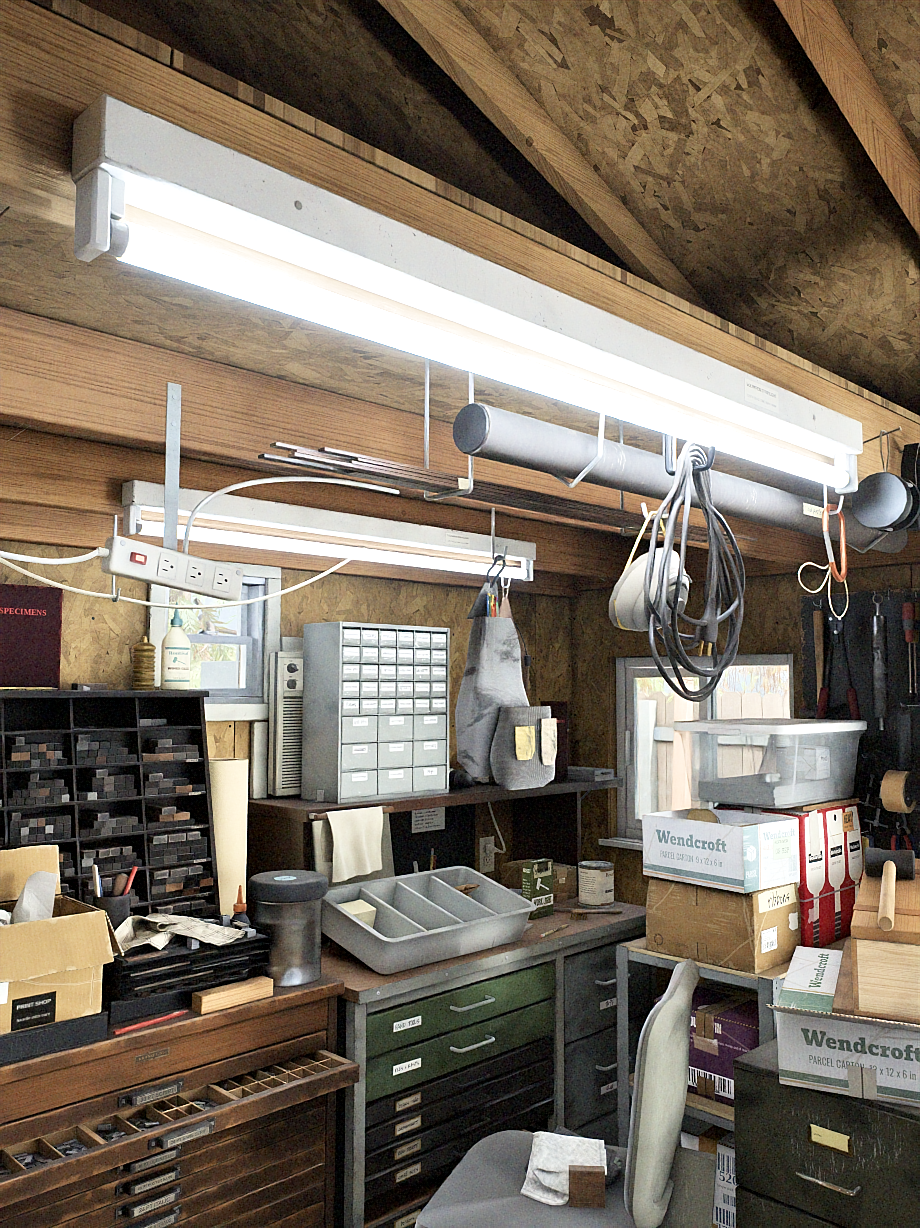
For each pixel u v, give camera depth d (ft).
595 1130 9.032
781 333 8.630
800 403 4.633
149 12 7.192
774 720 9.410
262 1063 6.736
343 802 8.513
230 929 6.844
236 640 8.881
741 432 4.582
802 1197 6.283
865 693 9.426
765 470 7.440
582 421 6.086
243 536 7.217
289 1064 6.906
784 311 8.366
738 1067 6.649
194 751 7.734
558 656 11.879
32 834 6.749
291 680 8.860
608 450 4.197
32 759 6.868
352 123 7.701
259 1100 6.272
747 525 8.565
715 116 6.779
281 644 9.068
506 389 5.437
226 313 4.342
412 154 7.834
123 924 6.578
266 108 2.815
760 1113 6.512
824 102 6.464
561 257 3.714
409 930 7.884
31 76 2.344
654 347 3.809
